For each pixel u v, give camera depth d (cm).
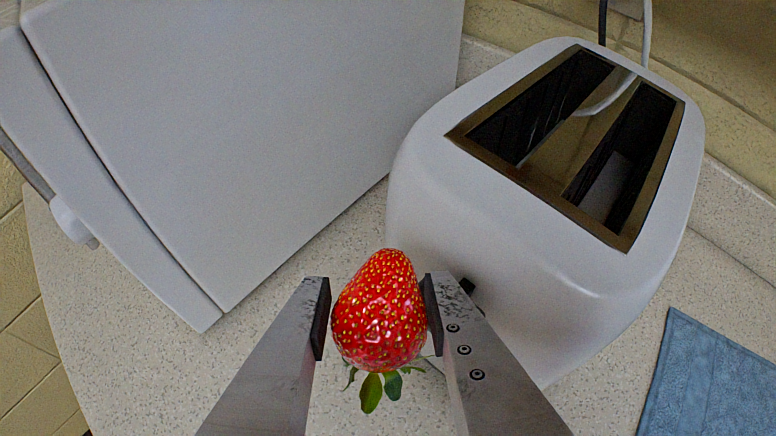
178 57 15.4
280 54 20.8
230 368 27.7
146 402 24.6
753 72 23.9
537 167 16.4
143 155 16.5
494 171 16.2
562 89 27.0
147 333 28.9
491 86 20.8
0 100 8.9
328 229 37.5
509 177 16.0
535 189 15.5
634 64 24.7
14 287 47.1
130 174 16.3
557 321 13.7
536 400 7.0
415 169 16.5
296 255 35.4
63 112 11.7
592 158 18.7
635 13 29.4
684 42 27.8
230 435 6.1
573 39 26.5
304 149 27.6
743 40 23.1
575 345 14.1
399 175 17.5
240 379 7.7
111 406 23.8
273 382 7.7
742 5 21.3
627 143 27.0
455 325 9.7
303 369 8.4
